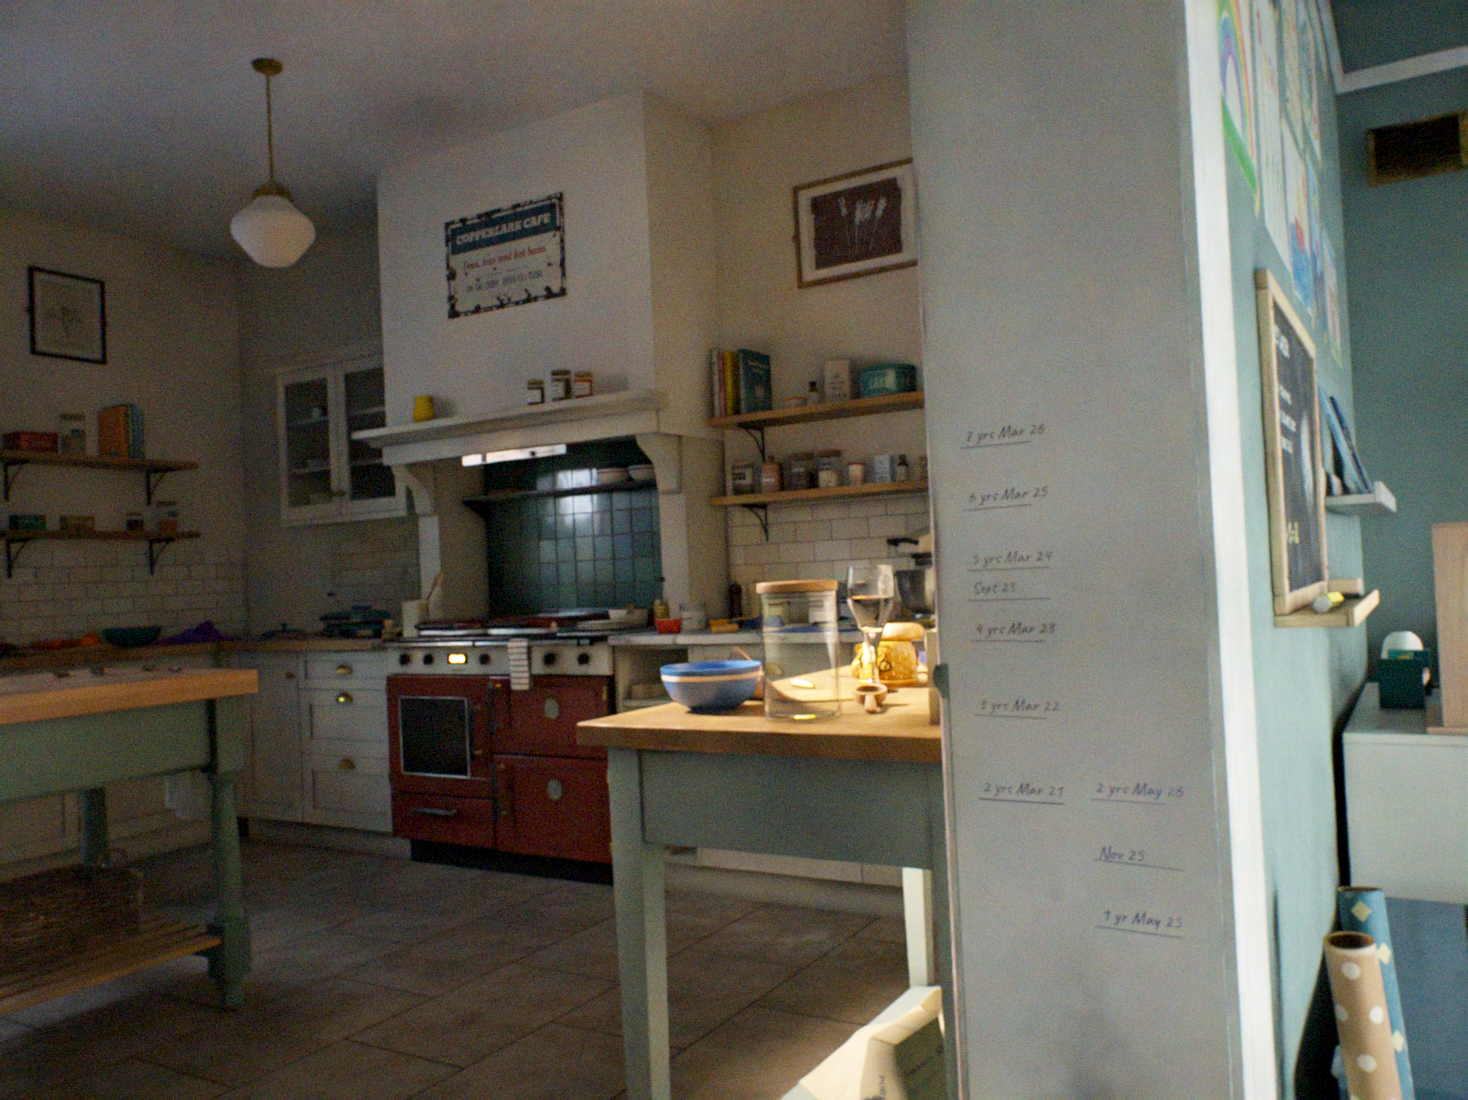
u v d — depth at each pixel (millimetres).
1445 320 3315
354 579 5675
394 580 5531
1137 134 1085
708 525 4445
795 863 3741
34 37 3635
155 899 4293
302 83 4050
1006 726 1154
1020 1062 1149
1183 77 1069
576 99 4290
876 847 1409
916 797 1382
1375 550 3410
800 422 4372
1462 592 2062
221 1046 2854
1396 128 3358
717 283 4587
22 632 5122
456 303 4687
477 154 4627
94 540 5427
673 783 1563
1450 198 3307
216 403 6011
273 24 3623
